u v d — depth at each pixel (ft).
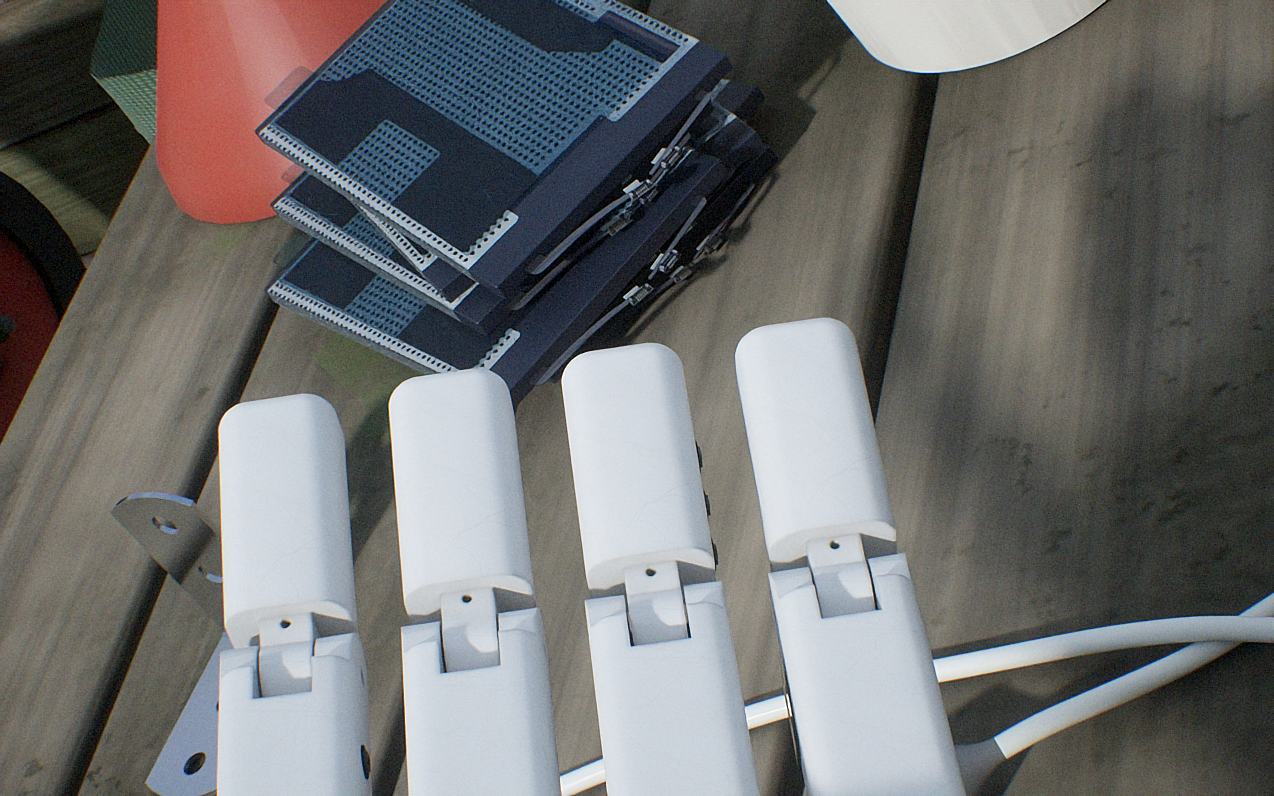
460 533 0.882
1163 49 1.449
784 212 1.541
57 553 1.728
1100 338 1.302
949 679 1.181
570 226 1.508
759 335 0.921
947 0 1.493
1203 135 1.373
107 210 7.990
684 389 0.919
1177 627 1.100
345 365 1.692
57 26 7.434
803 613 0.845
